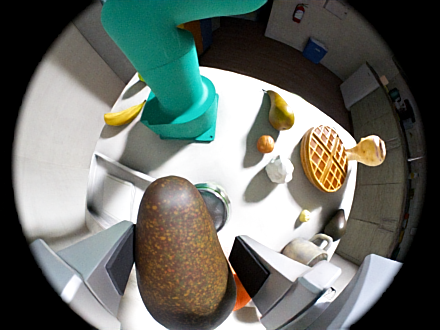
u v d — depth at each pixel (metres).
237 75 0.278
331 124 0.261
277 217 0.231
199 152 0.250
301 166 0.245
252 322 0.128
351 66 0.747
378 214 0.339
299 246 0.182
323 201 0.233
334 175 0.203
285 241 0.223
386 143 0.356
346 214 0.223
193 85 0.140
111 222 0.225
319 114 0.264
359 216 0.588
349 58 0.635
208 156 0.249
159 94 0.132
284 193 0.238
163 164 0.248
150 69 0.085
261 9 1.098
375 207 0.408
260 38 1.281
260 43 1.247
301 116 0.262
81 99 0.390
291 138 0.254
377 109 0.425
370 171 0.590
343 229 0.155
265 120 0.259
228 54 1.182
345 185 0.236
